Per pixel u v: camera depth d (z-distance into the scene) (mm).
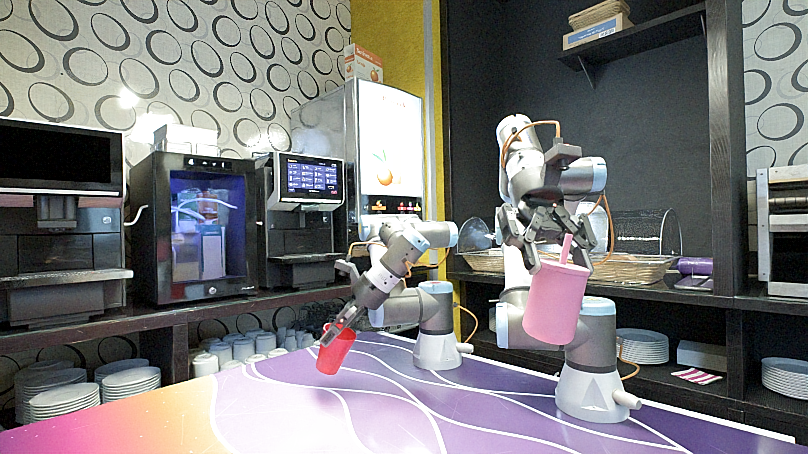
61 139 981
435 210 1893
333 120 1724
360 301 780
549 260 516
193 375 1268
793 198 1113
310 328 1836
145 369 1214
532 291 499
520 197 556
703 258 1561
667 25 1575
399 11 2019
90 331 994
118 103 1524
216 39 1789
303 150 1923
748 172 1572
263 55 1948
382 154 1686
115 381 1134
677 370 1476
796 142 1469
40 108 1364
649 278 1478
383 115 1693
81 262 1082
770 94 1519
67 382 1120
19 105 1326
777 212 1363
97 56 1479
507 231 534
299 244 1560
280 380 891
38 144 951
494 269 1861
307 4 2129
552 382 843
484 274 1806
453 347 954
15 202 969
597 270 1505
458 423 678
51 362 1269
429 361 935
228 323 1806
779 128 1502
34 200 1035
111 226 1132
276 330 1972
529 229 518
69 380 1122
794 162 1474
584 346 693
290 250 1532
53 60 1390
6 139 911
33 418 985
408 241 775
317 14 2173
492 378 874
